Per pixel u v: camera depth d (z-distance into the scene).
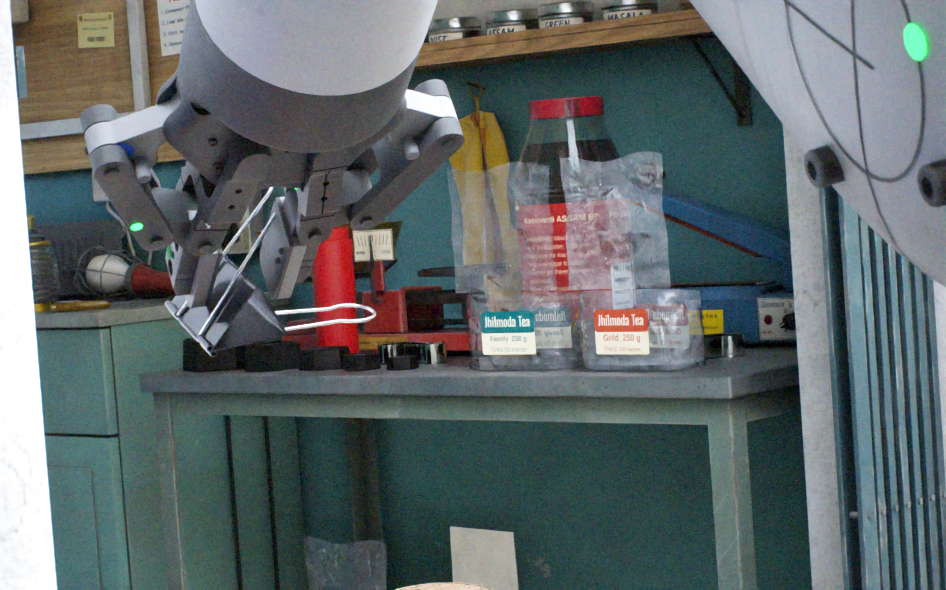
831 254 2.174
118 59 3.640
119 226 3.648
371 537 3.345
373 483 3.333
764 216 2.870
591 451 3.088
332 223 0.826
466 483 3.245
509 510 3.195
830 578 2.396
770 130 2.853
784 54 0.344
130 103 3.629
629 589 3.065
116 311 3.200
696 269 2.947
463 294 2.974
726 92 2.845
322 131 0.723
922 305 2.256
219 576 3.338
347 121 0.723
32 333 1.341
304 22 0.681
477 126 3.147
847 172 0.337
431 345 2.857
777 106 0.361
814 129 0.343
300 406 2.866
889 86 0.311
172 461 3.039
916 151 0.310
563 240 2.727
